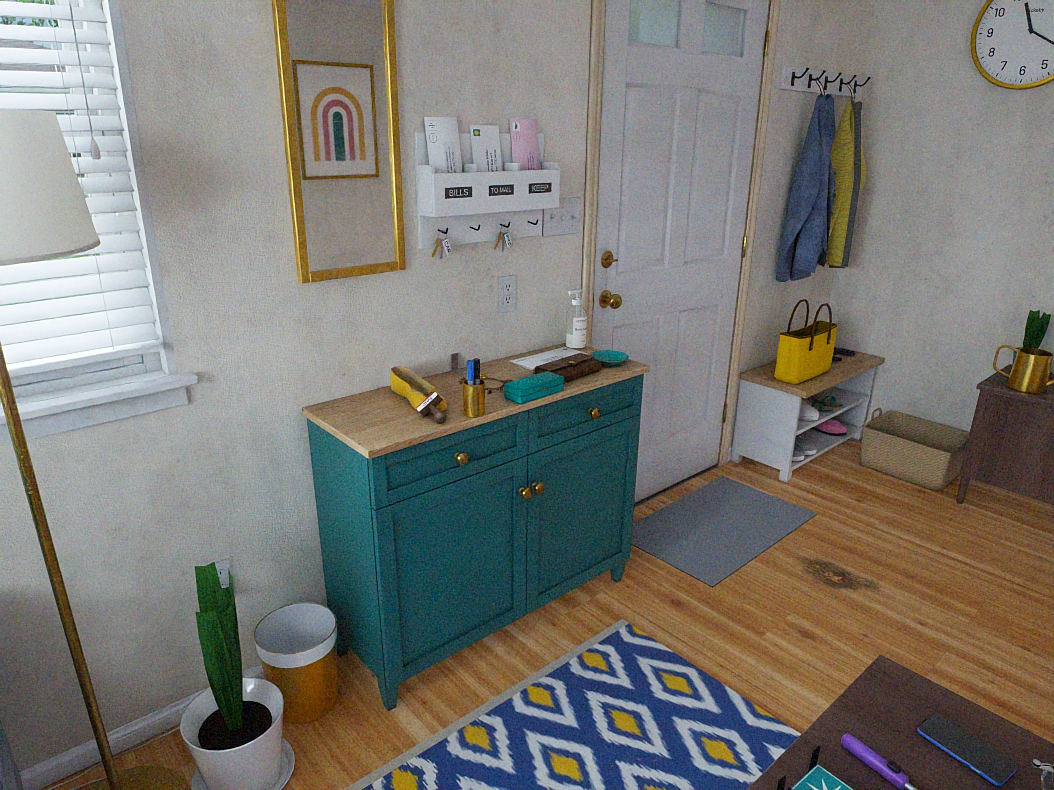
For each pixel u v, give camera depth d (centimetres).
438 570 185.4
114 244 144.6
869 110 328.3
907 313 336.4
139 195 145.8
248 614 190.2
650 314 269.4
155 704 179.2
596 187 230.8
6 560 147.6
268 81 156.2
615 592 241.4
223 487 175.7
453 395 191.7
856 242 347.3
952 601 236.8
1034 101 279.1
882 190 332.3
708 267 285.9
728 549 266.0
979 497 306.2
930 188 316.2
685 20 238.3
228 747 158.4
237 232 161.0
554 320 236.3
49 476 148.9
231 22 147.9
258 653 180.5
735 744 180.0
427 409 175.9
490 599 202.2
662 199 256.0
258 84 155.0
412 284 195.9
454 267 203.6
